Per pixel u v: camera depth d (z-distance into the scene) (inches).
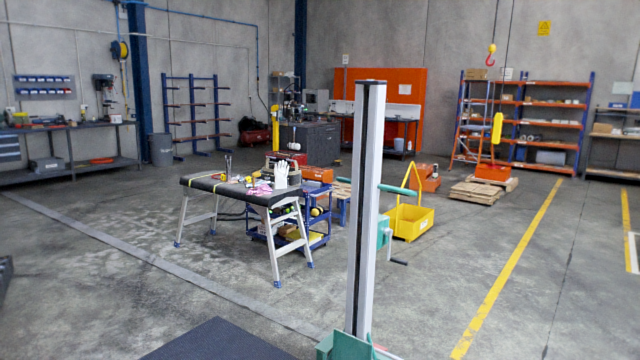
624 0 292.91
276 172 140.97
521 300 131.63
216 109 376.68
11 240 167.84
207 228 186.97
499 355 104.59
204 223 193.25
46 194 232.62
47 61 262.04
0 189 240.06
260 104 427.29
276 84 442.31
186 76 348.45
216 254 159.77
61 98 271.77
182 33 338.76
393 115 381.78
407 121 346.96
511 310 125.63
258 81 416.90
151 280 138.13
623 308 128.48
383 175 302.21
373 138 74.19
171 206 217.16
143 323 114.07
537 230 195.79
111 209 209.75
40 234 174.87
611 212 227.21
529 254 167.69
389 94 390.92
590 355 105.53
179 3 332.17
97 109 292.31
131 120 314.46
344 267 151.57
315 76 457.77
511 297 133.33
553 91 328.28
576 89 319.13
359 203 81.98
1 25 239.85
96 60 286.48
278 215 161.00
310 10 445.92
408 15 384.80
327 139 316.19
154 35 318.87
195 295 129.40
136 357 100.25
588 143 295.55
